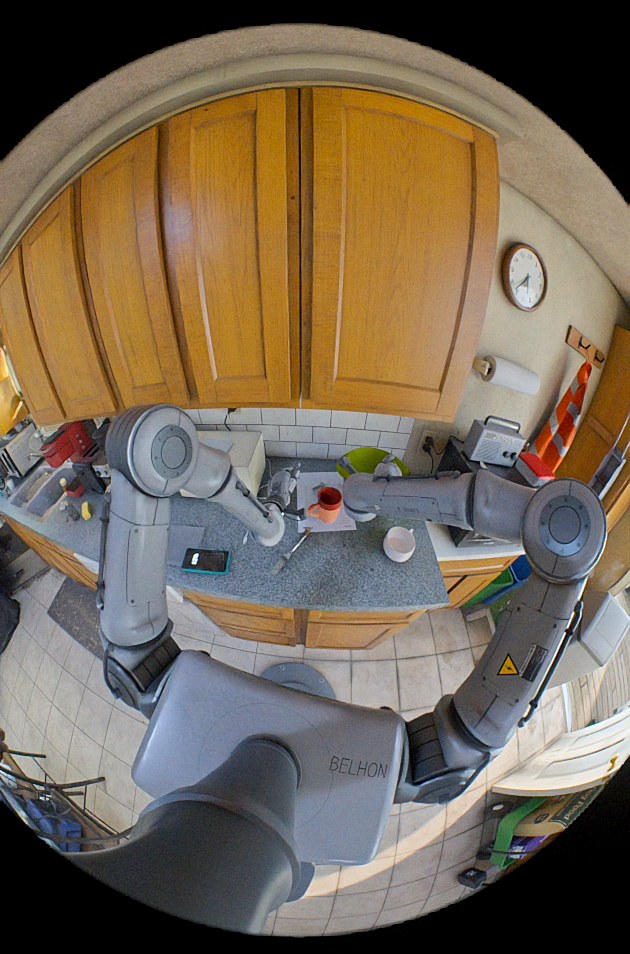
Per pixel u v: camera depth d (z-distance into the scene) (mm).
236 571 627
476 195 171
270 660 1140
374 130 135
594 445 563
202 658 187
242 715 148
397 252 304
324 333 425
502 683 114
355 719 145
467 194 180
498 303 499
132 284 355
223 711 149
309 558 662
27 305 305
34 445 1027
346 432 931
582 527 93
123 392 537
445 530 803
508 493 180
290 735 137
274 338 441
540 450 728
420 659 1081
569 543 102
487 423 643
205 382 516
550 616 103
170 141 134
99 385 520
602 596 417
